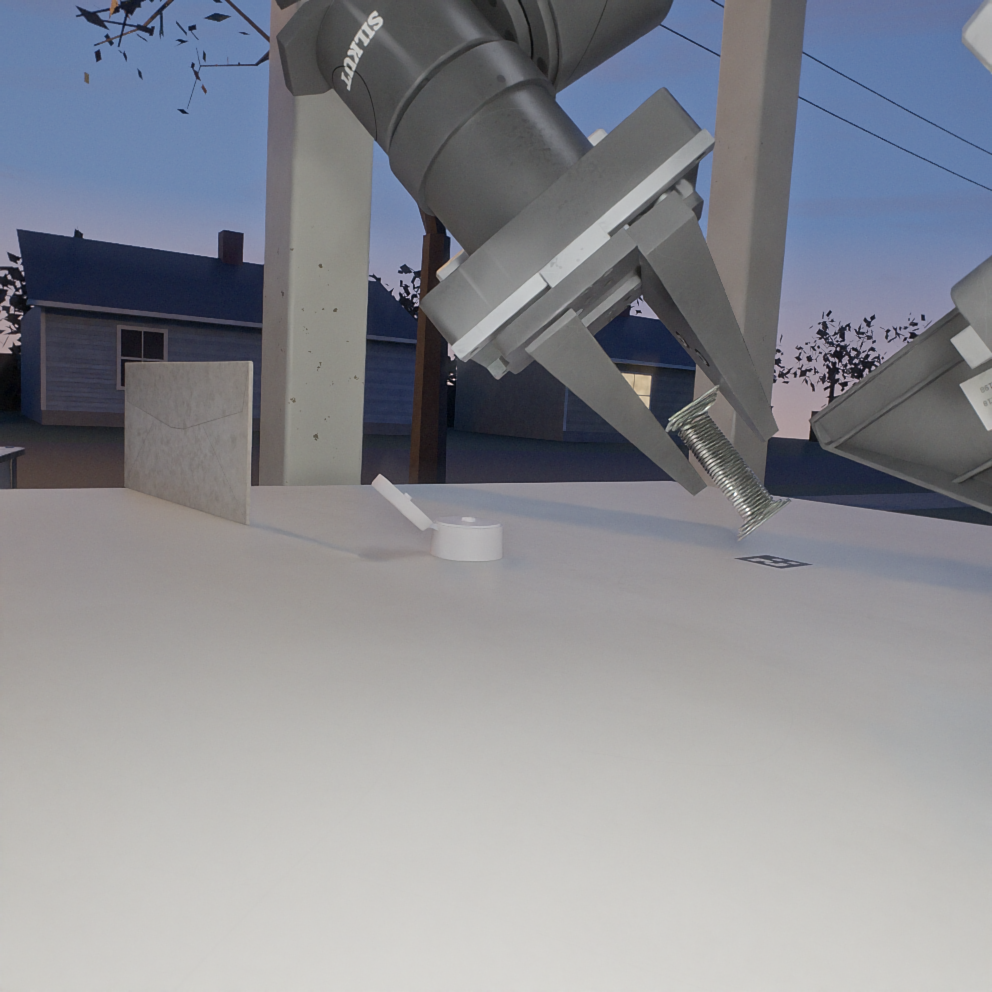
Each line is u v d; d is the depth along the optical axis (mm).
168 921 127
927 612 375
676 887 144
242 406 514
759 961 125
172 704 215
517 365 267
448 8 259
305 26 264
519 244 248
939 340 203
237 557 413
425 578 389
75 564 376
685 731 216
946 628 346
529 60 265
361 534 506
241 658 256
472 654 273
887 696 253
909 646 314
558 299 242
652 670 267
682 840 160
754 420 290
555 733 210
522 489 847
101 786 169
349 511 607
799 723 227
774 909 139
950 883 150
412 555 446
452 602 344
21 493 606
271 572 383
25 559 381
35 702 211
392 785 177
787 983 121
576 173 244
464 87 251
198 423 564
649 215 240
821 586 422
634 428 277
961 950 130
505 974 119
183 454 584
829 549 551
